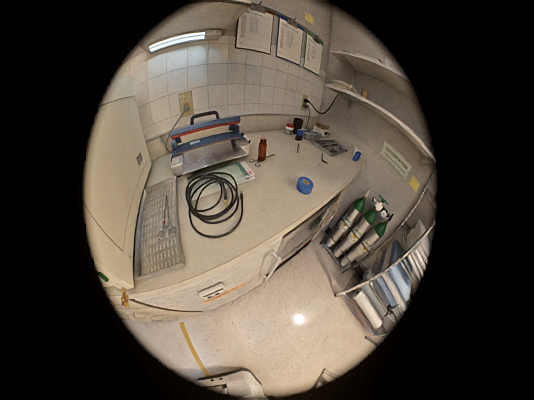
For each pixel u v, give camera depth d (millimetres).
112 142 117
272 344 543
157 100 334
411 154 308
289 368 354
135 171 254
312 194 381
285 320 695
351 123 731
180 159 380
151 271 163
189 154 399
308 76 671
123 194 171
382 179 606
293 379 252
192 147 447
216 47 331
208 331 561
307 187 363
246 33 328
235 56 409
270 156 530
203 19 133
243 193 358
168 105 386
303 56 546
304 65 587
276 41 422
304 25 355
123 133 168
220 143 471
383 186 607
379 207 587
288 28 357
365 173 745
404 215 429
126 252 131
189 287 221
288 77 620
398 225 487
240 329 626
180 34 162
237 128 557
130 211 195
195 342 451
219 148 438
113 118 101
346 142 835
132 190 224
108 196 105
